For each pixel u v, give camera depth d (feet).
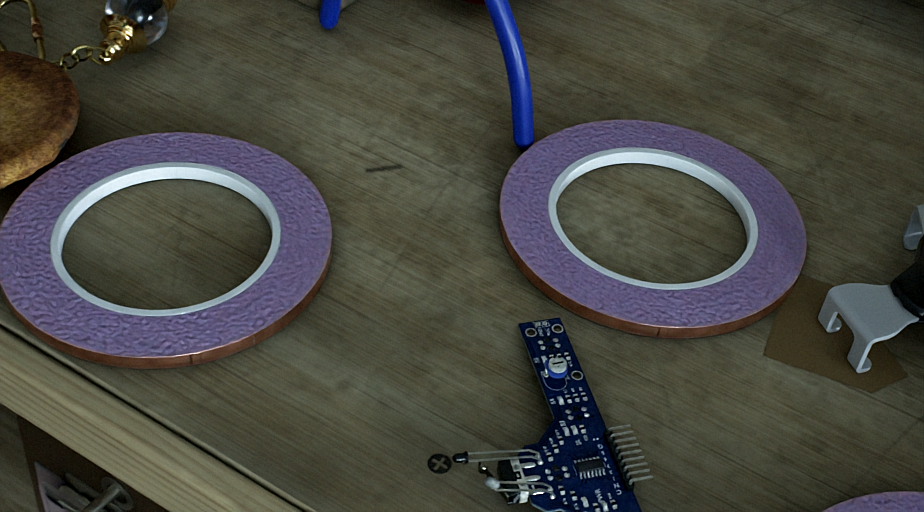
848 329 1.476
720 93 1.811
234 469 1.272
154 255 1.478
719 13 1.971
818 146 1.736
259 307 1.401
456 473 1.281
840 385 1.411
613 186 1.638
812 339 1.460
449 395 1.356
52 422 1.362
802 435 1.354
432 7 1.919
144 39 1.728
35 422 1.389
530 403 1.357
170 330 1.365
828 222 1.618
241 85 1.735
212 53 1.785
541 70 1.819
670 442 1.332
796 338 1.459
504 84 1.786
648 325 1.429
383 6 1.910
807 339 1.459
